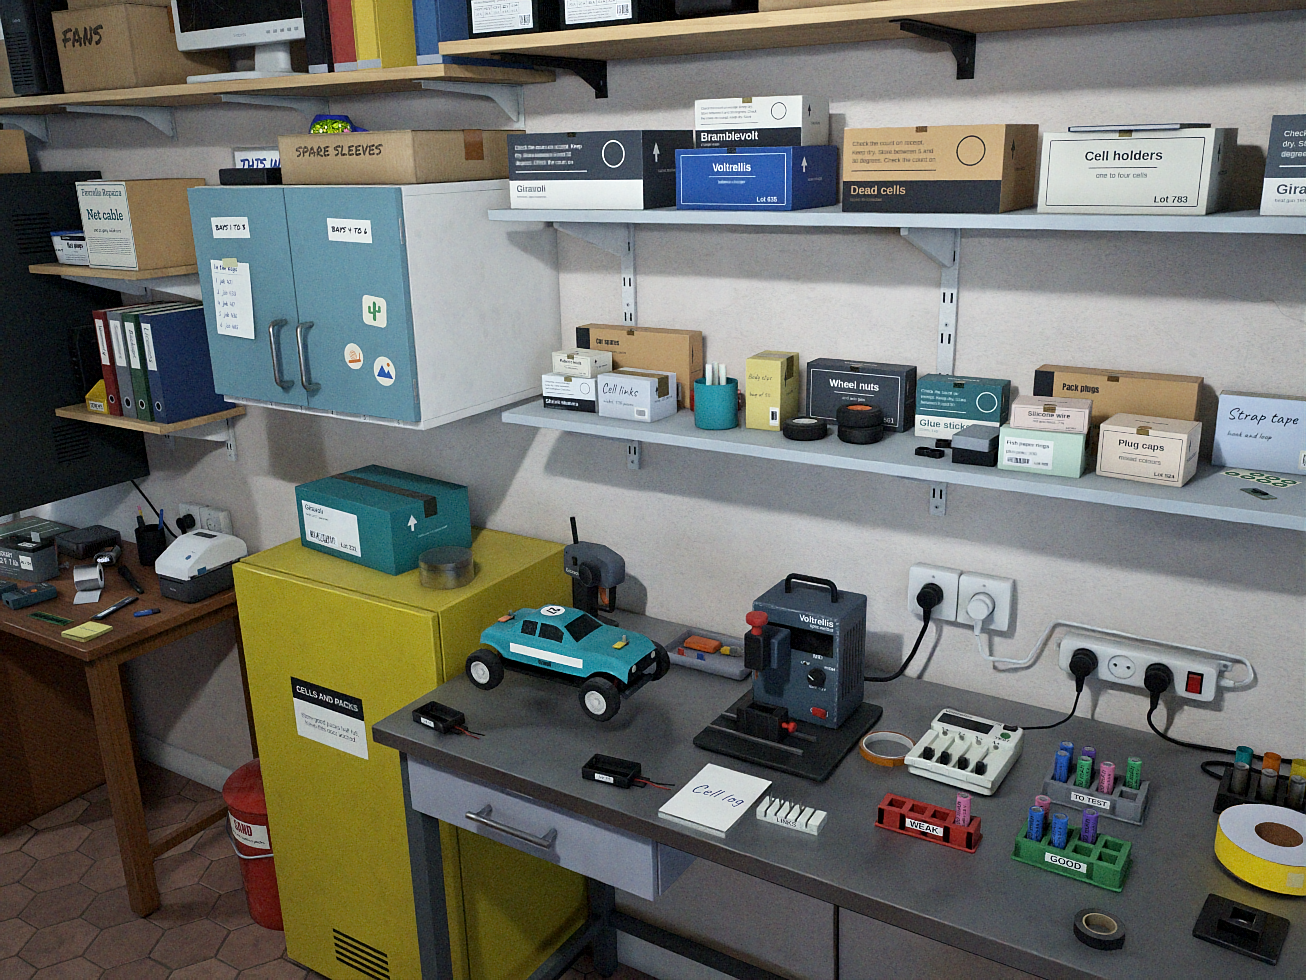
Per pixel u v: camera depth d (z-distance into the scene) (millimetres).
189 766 3336
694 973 2435
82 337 2736
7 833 3106
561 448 2264
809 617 1725
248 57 2449
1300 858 1367
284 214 1915
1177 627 1707
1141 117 1553
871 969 2190
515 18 1715
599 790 1635
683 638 2104
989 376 1761
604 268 2095
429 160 1847
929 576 1866
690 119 1920
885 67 1722
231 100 2173
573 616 1864
